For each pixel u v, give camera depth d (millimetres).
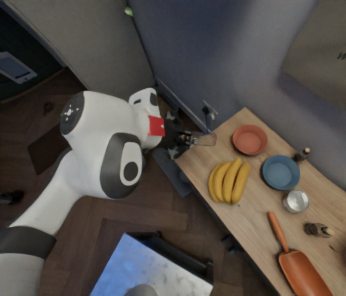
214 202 709
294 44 436
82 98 266
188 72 1194
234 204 694
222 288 1184
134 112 334
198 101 1361
